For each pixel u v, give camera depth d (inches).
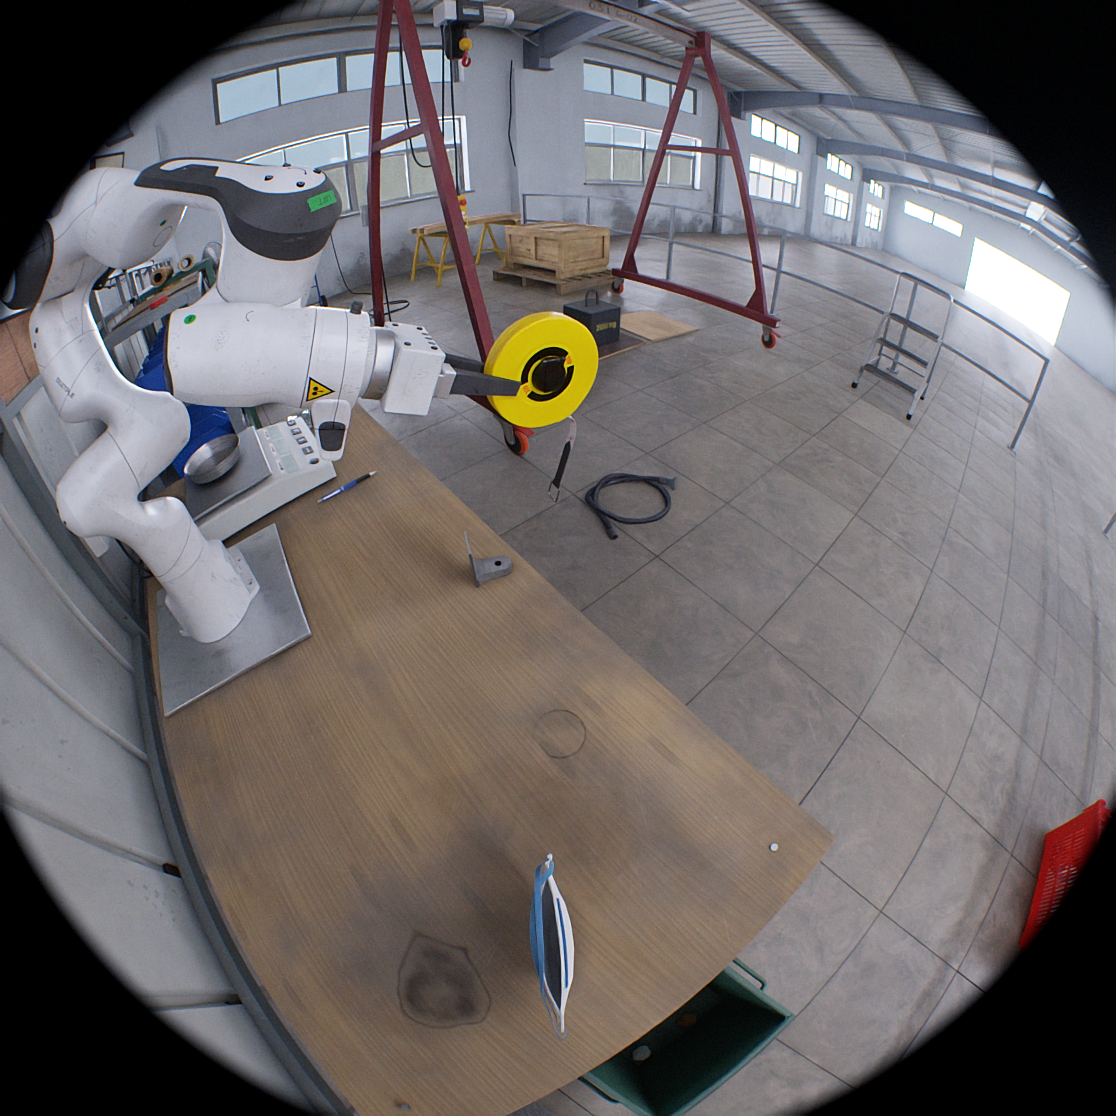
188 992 8.81
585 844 17.99
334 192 10.03
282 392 12.03
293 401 12.51
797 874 15.87
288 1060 9.32
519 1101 8.60
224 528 30.52
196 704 21.81
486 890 16.46
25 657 11.87
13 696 9.55
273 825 17.57
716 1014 25.85
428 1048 10.47
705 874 16.58
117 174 6.97
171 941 10.71
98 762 14.94
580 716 22.45
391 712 22.52
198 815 17.03
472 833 18.34
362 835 17.88
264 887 15.12
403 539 31.19
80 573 21.80
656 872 16.87
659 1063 21.94
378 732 21.71
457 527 31.86
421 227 184.43
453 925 15.19
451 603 27.42
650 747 21.16
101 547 22.12
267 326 10.63
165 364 9.24
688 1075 17.65
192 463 31.70
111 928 7.58
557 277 172.98
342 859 16.91
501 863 17.38
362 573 29.13
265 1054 8.90
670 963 13.72
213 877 14.75
